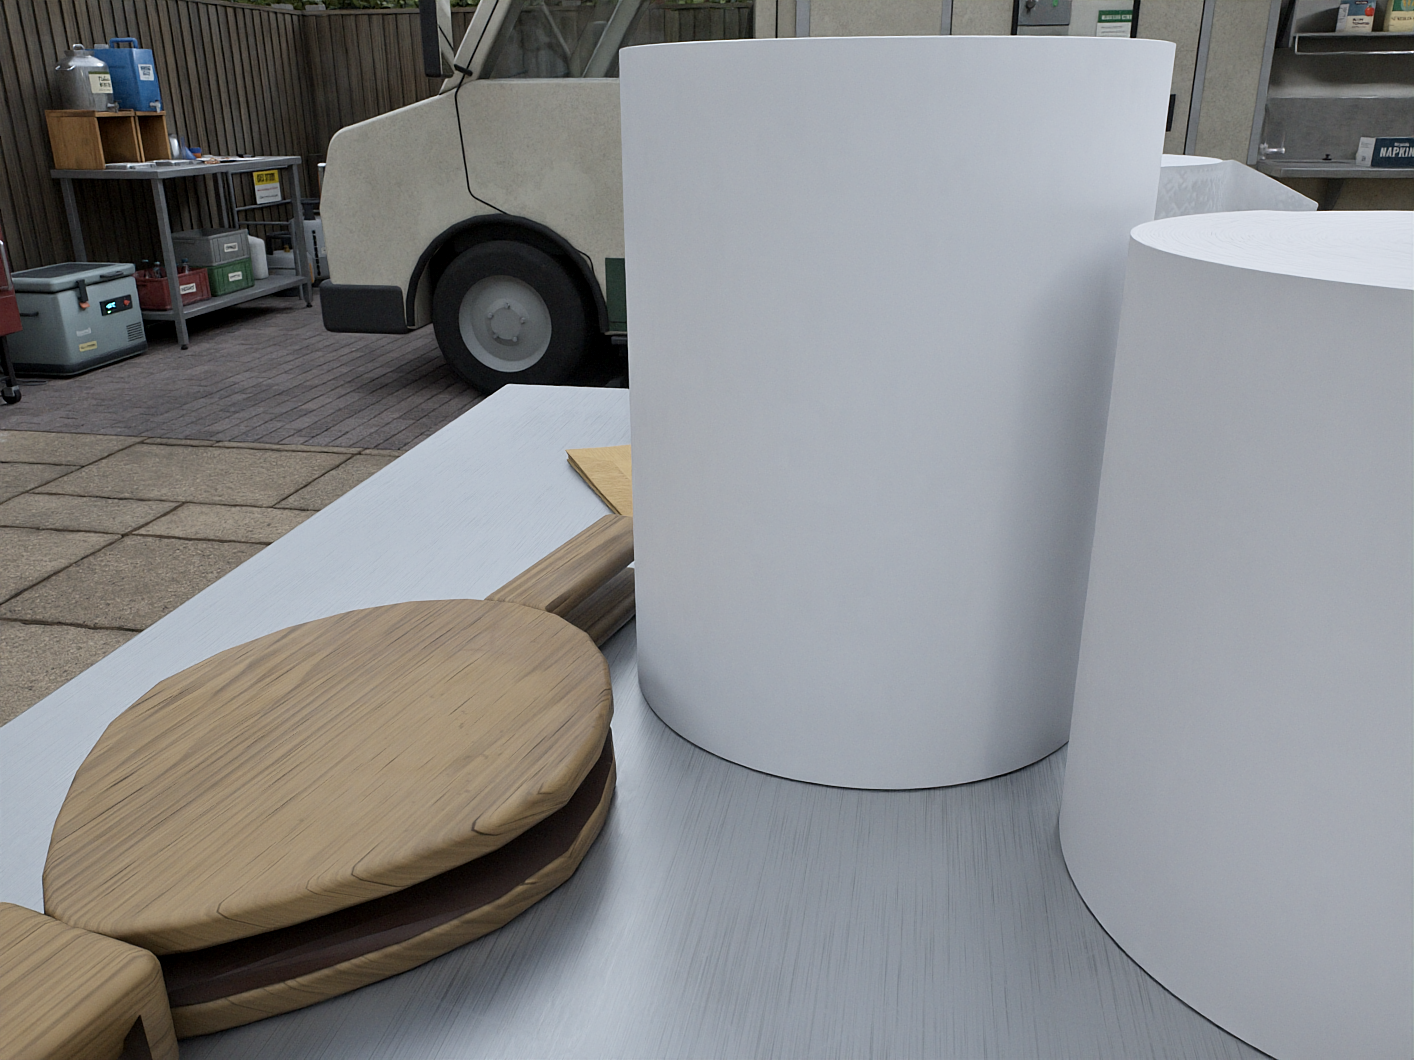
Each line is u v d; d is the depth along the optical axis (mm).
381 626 462
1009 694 418
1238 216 378
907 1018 318
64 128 5716
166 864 319
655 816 408
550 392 991
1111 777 340
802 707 416
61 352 5366
